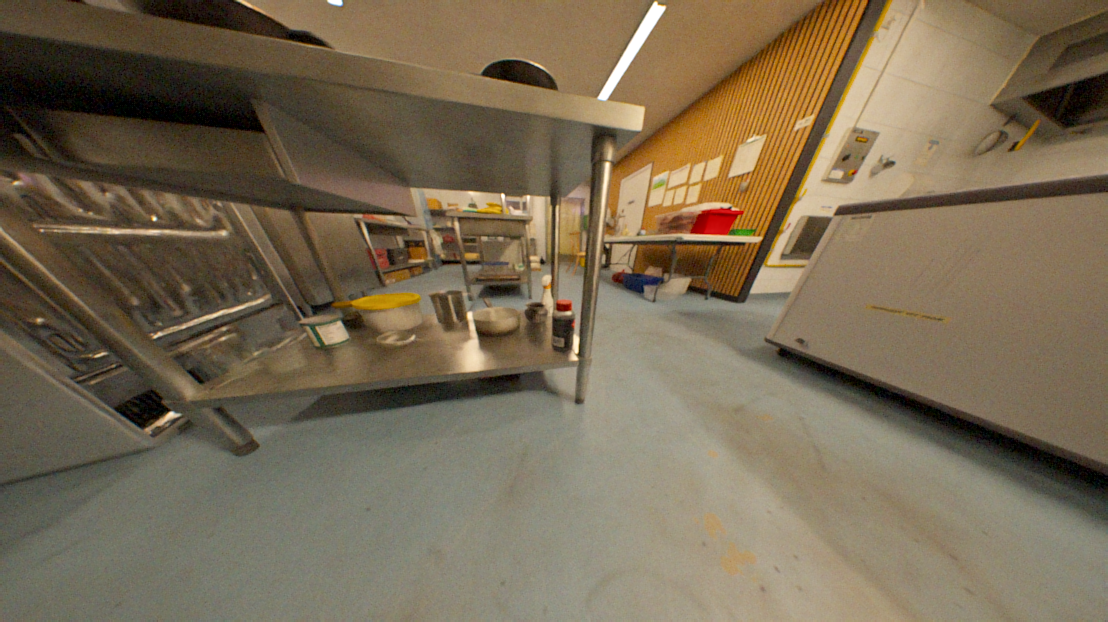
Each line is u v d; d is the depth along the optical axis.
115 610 0.281
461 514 0.387
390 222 2.543
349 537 0.354
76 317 0.312
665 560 0.335
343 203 0.556
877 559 0.341
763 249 1.698
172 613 0.279
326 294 1.360
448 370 0.508
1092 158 1.759
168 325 0.562
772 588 0.310
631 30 1.475
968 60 1.432
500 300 1.853
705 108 2.060
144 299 0.520
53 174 0.305
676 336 1.179
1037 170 1.944
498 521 0.378
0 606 0.282
